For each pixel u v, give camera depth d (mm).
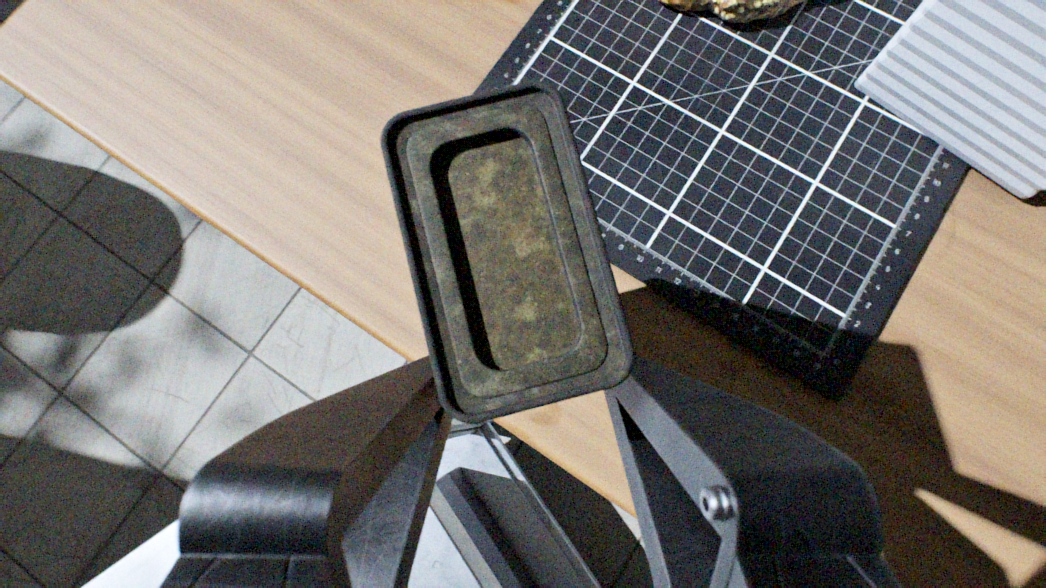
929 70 227
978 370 233
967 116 231
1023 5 186
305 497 69
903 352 236
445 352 101
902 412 231
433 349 100
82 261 1253
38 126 1335
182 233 1258
